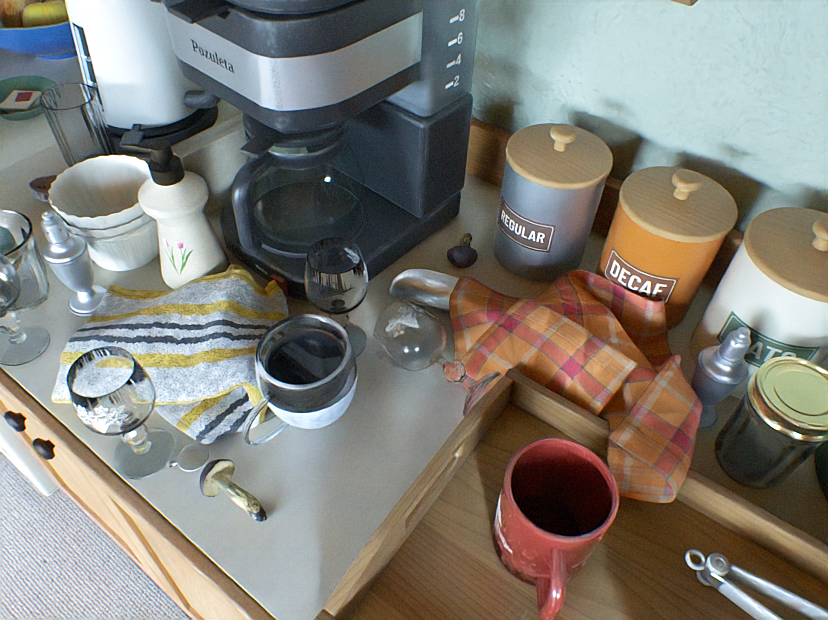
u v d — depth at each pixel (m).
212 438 0.599
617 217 0.660
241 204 0.621
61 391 0.621
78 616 1.346
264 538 0.550
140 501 0.568
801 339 0.579
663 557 0.540
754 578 0.507
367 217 0.764
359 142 0.756
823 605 0.518
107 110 0.875
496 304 0.683
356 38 0.528
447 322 0.716
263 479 0.585
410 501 0.509
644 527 0.556
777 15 0.579
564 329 0.634
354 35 0.524
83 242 0.666
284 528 0.556
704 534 0.554
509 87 0.798
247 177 0.614
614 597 0.517
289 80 0.523
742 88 0.633
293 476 0.588
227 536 0.550
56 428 0.614
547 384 0.619
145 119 0.879
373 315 0.719
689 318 0.730
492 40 0.773
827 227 0.554
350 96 0.557
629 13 0.658
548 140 0.695
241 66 0.532
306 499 0.574
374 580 0.518
